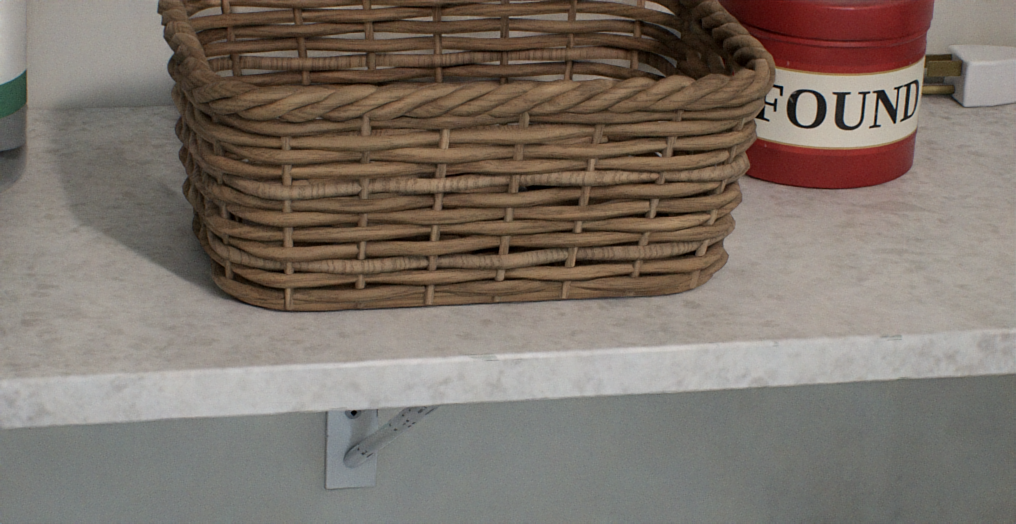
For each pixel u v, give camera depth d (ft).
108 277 3.436
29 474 4.206
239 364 3.217
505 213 3.355
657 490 4.464
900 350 3.396
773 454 4.488
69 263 3.471
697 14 3.640
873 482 4.550
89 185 3.723
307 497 4.327
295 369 3.224
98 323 3.306
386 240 3.515
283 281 3.327
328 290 3.351
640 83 3.308
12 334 3.265
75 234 3.560
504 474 4.390
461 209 3.337
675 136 3.354
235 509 4.306
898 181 3.886
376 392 3.258
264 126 3.228
